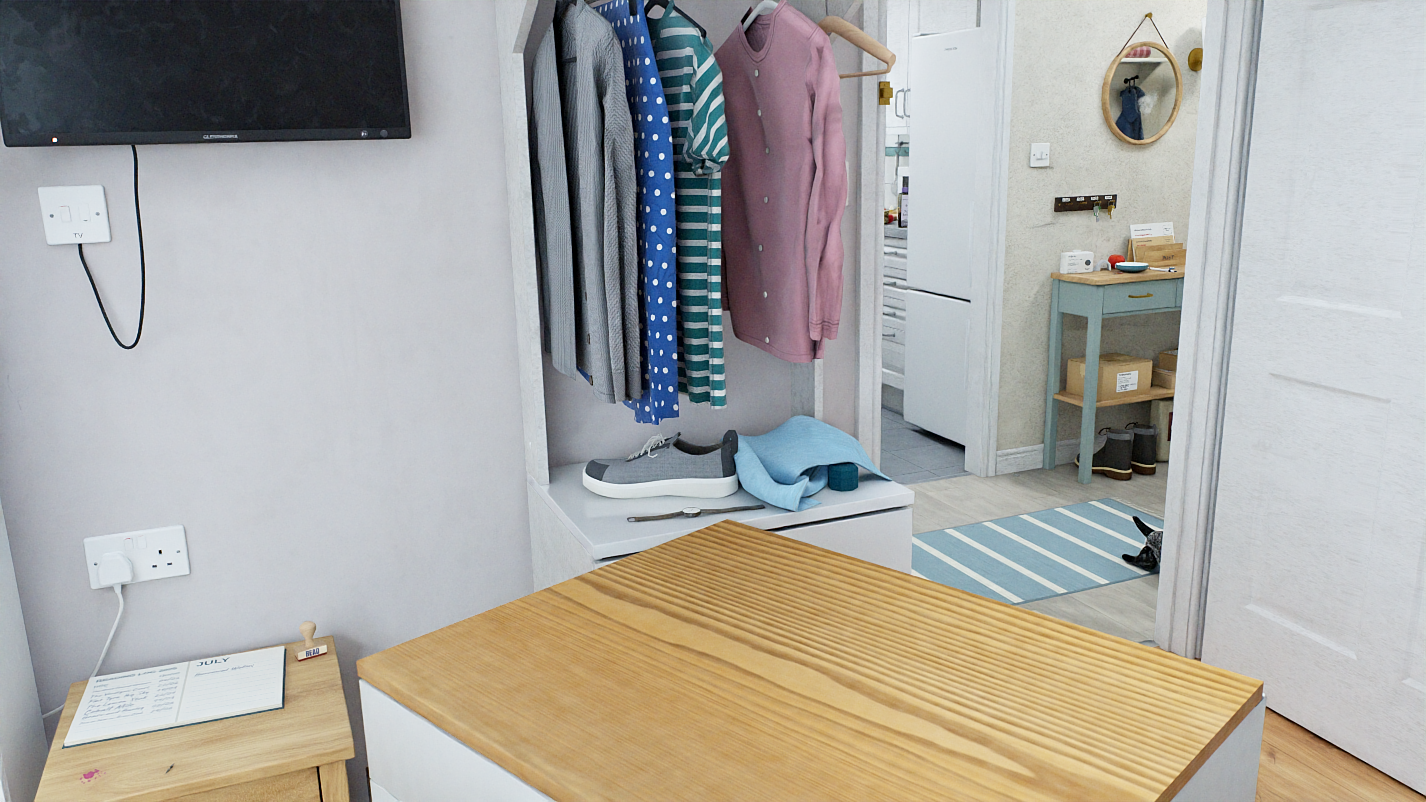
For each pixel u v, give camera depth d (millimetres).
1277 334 2422
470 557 1998
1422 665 2190
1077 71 4105
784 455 1872
